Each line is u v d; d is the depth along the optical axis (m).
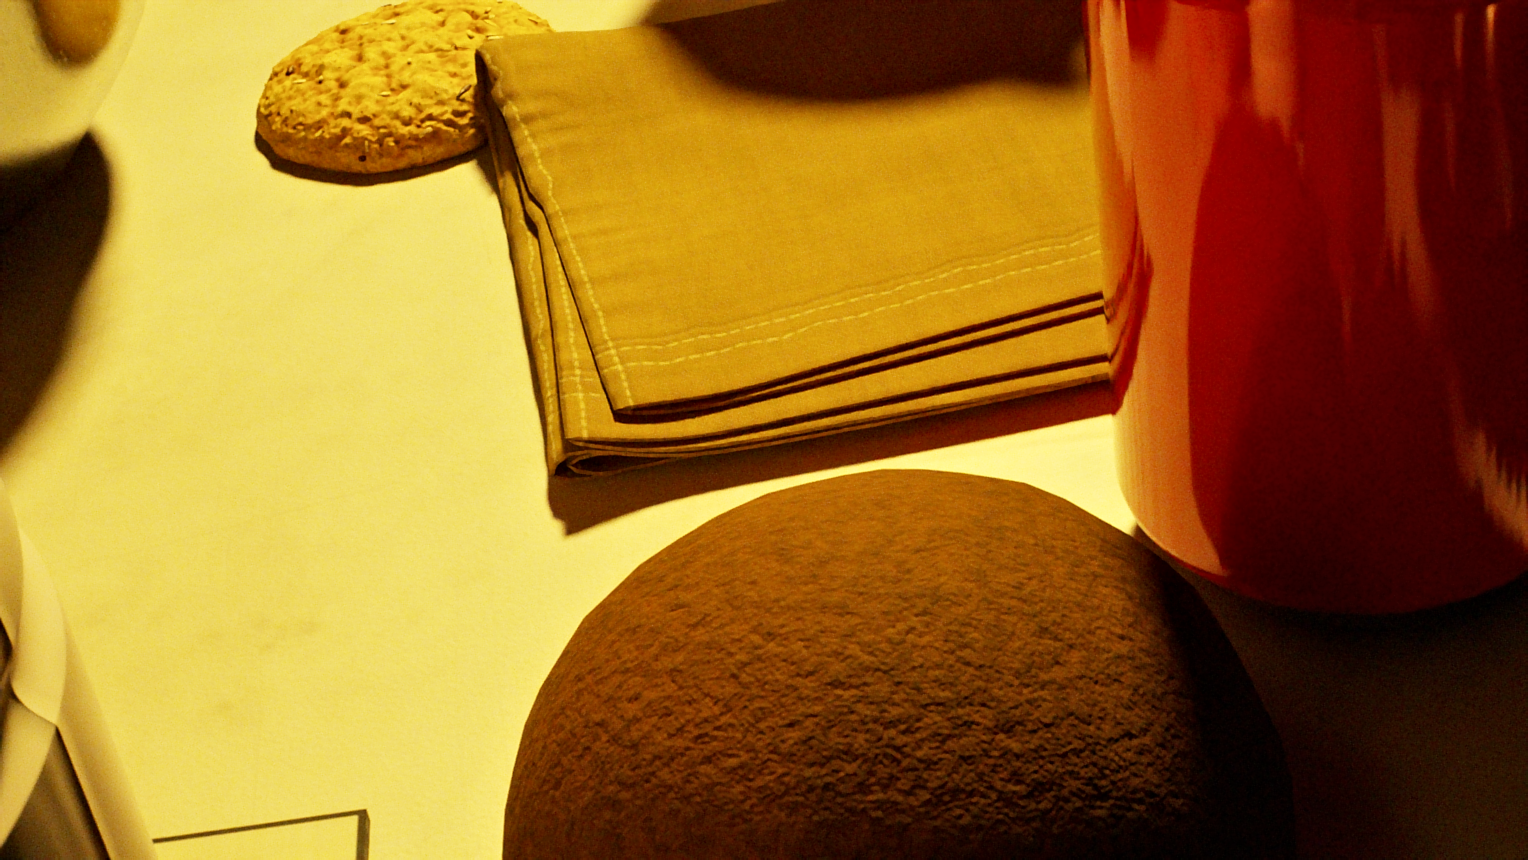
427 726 0.378
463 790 0.365
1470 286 0.323
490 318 0.475
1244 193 0.322
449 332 0.473
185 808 0.369
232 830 0.359
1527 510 0.348
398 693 0.385
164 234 0.523
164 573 0.420
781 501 0.322
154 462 0.450
